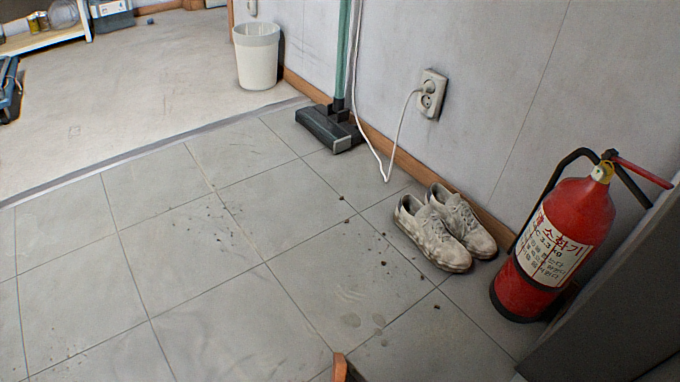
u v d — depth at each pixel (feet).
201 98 4.673
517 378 2.180
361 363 2.245
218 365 2.135
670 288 1.235
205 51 5.948
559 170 2.139
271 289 2.621
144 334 2.216
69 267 2.513
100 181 3.302
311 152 3.937
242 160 3.738
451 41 2.789
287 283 2.675
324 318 2.481
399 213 3.147
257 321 2.411
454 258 2.796
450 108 3.069
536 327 2.497
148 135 3.953
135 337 2.187
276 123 4.323
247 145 3.943
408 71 3.299
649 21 1.588
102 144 3.761
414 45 3.118
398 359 2.281
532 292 2.284
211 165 3.636
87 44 6.174
